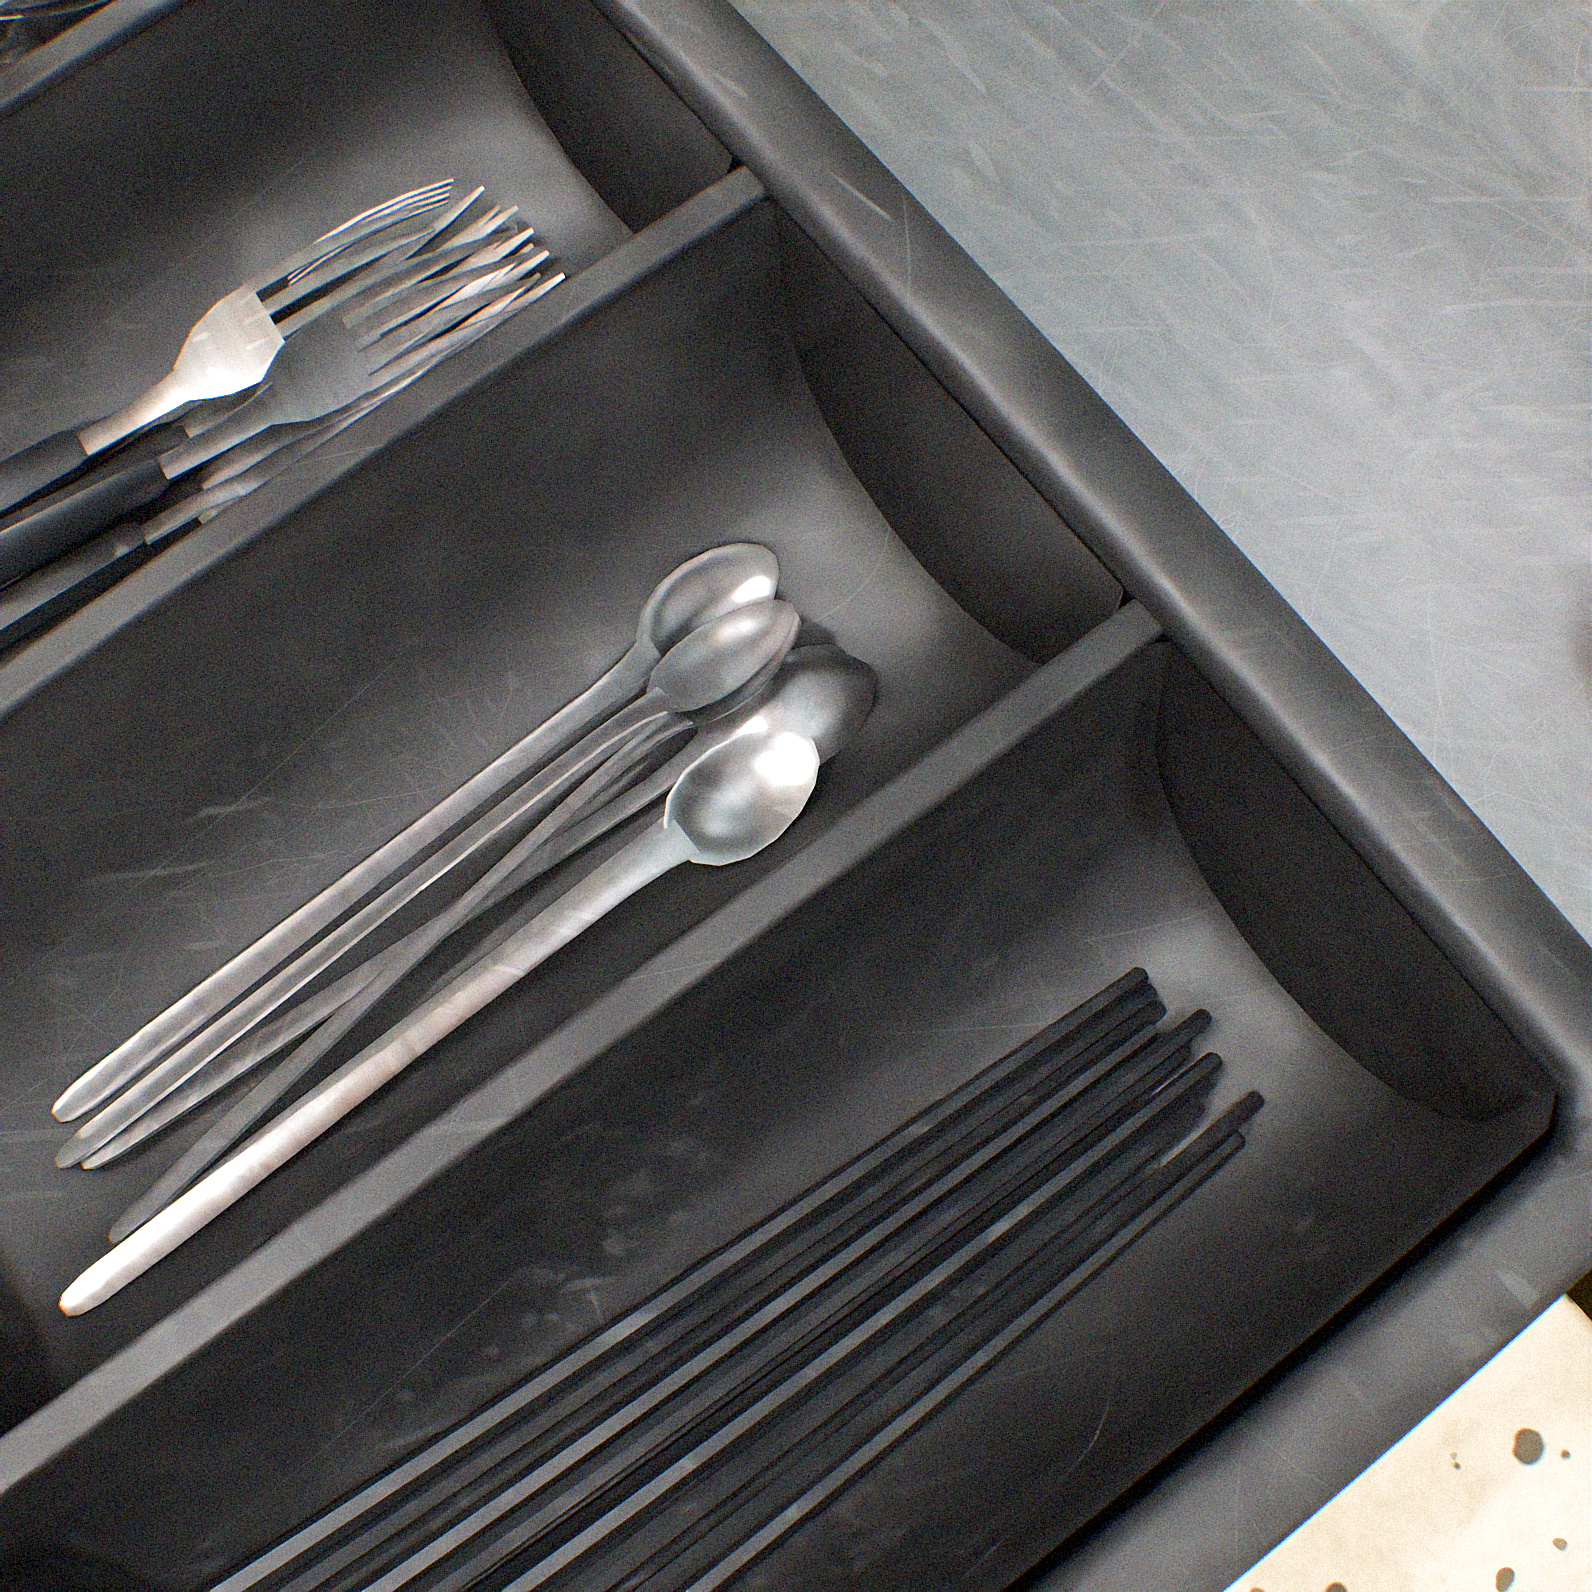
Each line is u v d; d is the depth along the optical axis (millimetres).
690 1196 491
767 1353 486
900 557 554
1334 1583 482
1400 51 589
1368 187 574
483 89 583
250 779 515
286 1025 515
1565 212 573
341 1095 503
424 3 563
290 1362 451
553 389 497
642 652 538
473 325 554
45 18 603
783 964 464
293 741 517
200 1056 509
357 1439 473
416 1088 508
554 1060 426
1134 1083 509
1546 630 534
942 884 488
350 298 536
